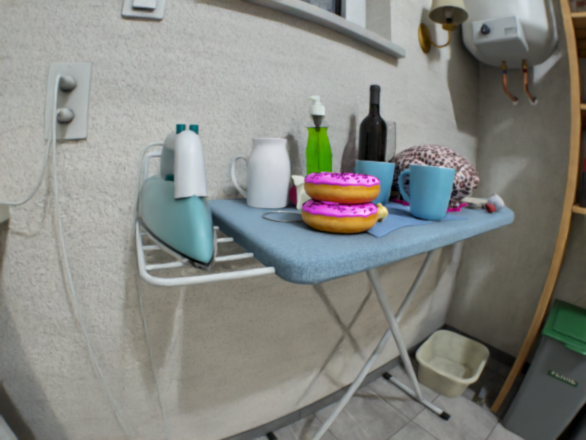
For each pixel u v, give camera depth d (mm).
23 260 382
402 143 895
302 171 698
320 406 959
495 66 1092
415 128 923
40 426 407
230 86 552
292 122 653
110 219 475
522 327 1073
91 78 396
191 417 660
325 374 935
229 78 546
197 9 467
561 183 906
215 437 722
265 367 769
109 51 401
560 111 859
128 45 417
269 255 282
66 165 407
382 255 305
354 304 926
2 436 189
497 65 979
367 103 772
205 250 250
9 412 357
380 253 303
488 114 1182
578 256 846
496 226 543
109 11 375
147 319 551
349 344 968
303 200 492
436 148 565
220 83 538
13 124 329
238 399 739
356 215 327
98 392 500
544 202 986
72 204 427
